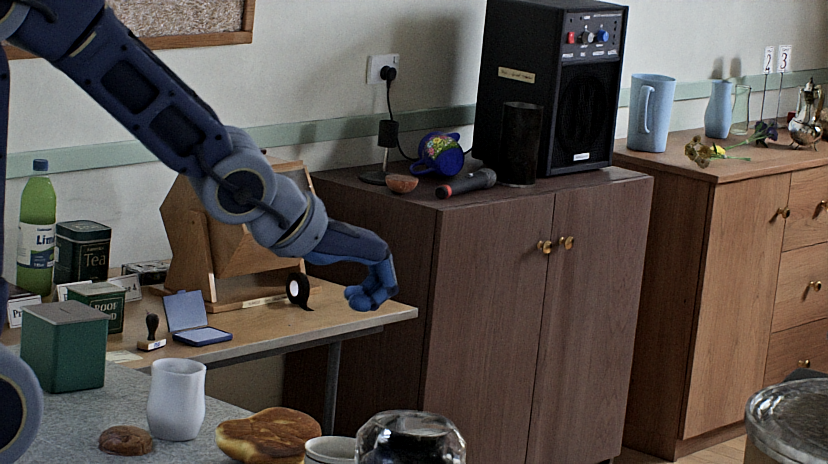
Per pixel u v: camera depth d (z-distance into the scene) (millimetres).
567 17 5517
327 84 5409
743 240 6200
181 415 3133
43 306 3361
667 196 6115
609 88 5727
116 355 4242
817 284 6554
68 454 3048
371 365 5291
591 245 5621
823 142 6738
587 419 5786
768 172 6206
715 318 6169
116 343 4332
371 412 5308
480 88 5682
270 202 1981
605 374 5808
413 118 5674
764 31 7023
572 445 5756
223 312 4641
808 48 7276
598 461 5876
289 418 3126
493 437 5460
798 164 6337
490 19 5637
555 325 5570
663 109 6221
